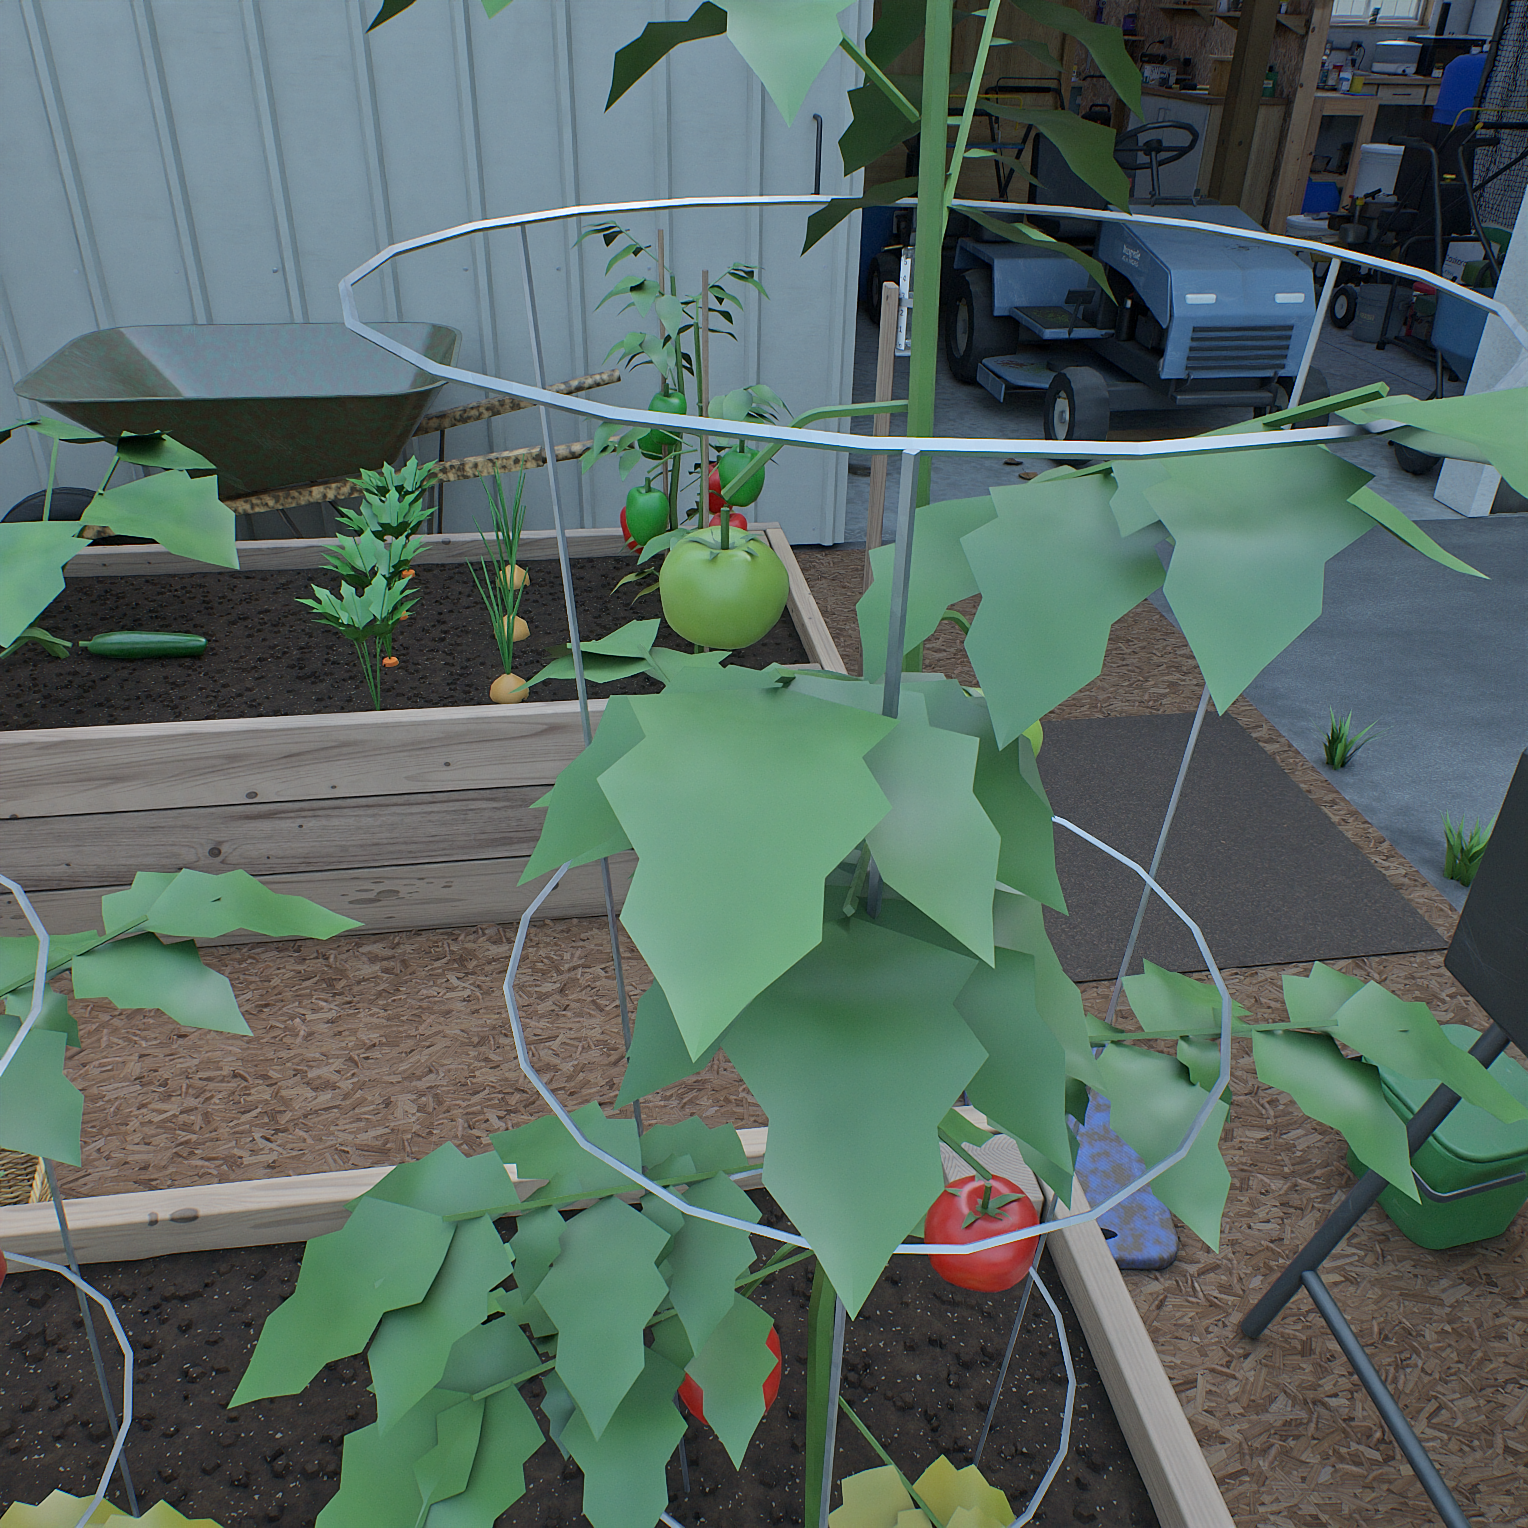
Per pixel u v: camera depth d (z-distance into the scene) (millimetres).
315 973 2120
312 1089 1899
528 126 3073
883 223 6464
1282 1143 1851
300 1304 585
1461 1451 1463
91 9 2823
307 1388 1108
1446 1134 1606
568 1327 594
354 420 2713
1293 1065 612
